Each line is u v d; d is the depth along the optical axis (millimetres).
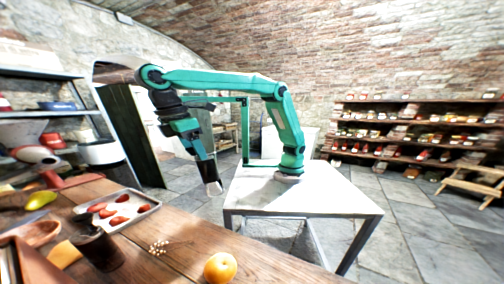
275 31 1766
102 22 1512
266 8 1441
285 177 743
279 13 1493
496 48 1550
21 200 628
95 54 1524
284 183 754
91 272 362
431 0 1226
